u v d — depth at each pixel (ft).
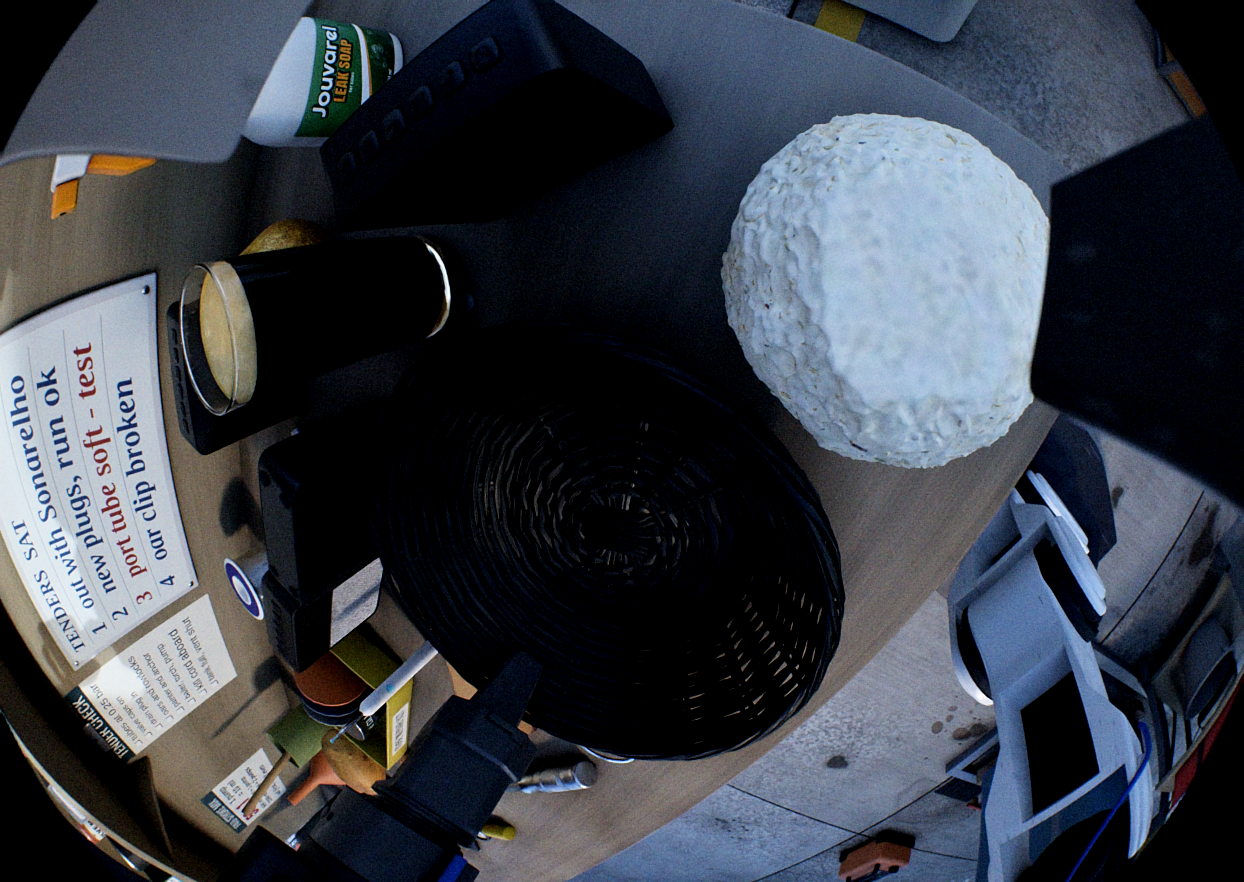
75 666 0.860
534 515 1.035
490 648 1.034
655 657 0.991
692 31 0.626
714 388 0.590
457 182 0.600
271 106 0.604
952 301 0.344
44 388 0.667
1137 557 2.597
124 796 0.965
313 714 1.436
